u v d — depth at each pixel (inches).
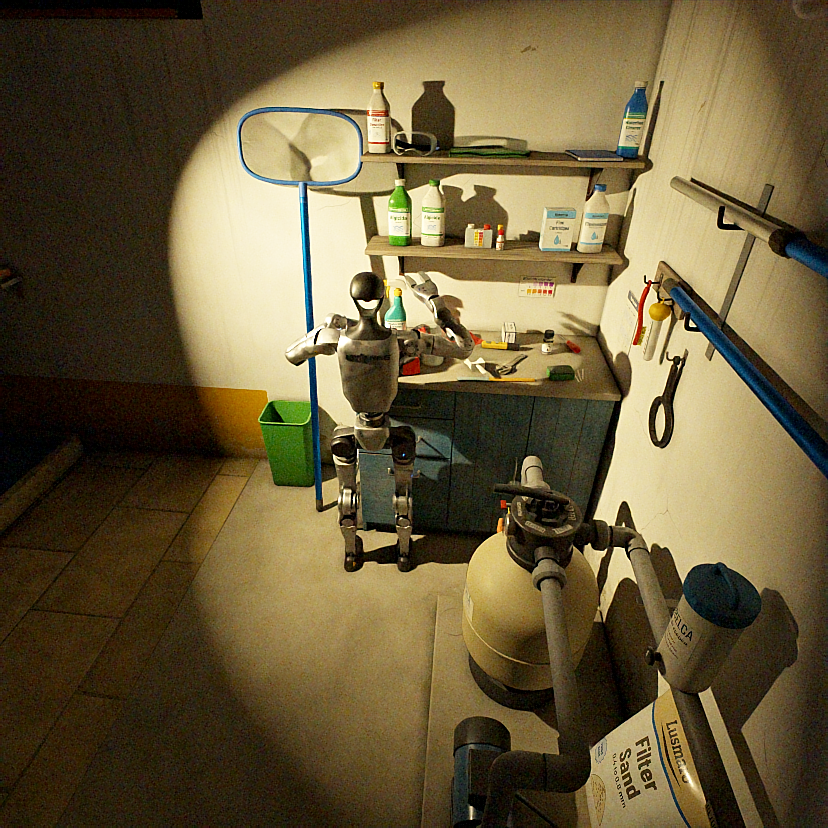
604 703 67.82
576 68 71.35
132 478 110.38
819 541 34.09
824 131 36.15
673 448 57.49
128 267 94.35
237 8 71.61
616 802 51.24
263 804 61.51
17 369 109.67
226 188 84.94
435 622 82.05
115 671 74.98
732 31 50.16
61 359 107.08
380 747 66.80
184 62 75.80
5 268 95.50
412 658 76.98
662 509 59.39
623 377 76.27
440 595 81.64
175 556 92.80
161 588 87.03
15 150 85.12
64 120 81.82
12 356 107.95
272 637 79.65
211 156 82.48
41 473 105.27
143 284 95.89
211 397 108.41
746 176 45.95
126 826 59.61
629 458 71.48
